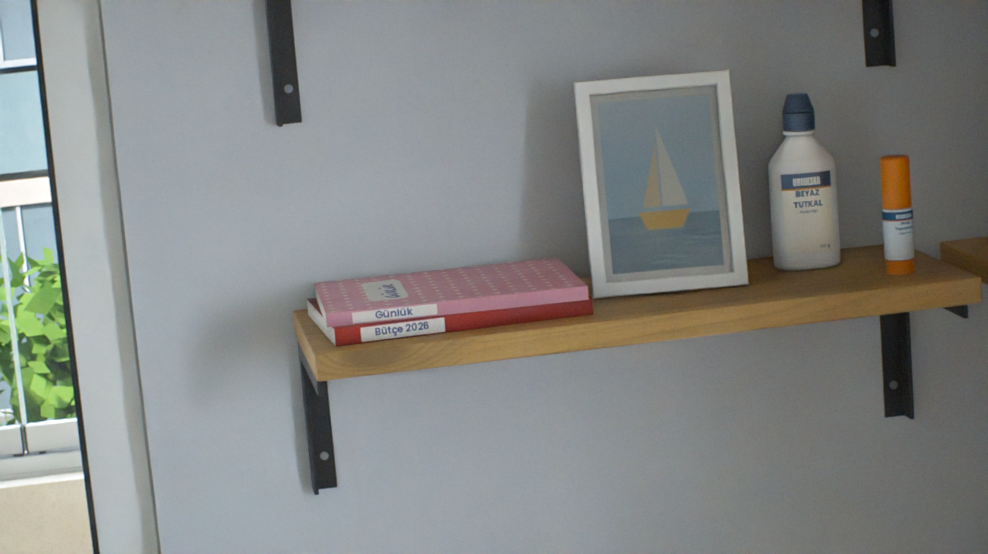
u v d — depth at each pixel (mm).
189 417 2002
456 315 1850
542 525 2074
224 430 2009
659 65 2026
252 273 1992
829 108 2060
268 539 2032
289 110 1971
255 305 1996
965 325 2116
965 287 1897
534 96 2011
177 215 1972
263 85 1968
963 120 2084
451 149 2005
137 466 2031
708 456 2092
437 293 1885
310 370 1894
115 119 1950
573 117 2020
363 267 2008
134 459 2029
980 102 2085
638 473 2083
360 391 2025
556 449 2065
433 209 2011
